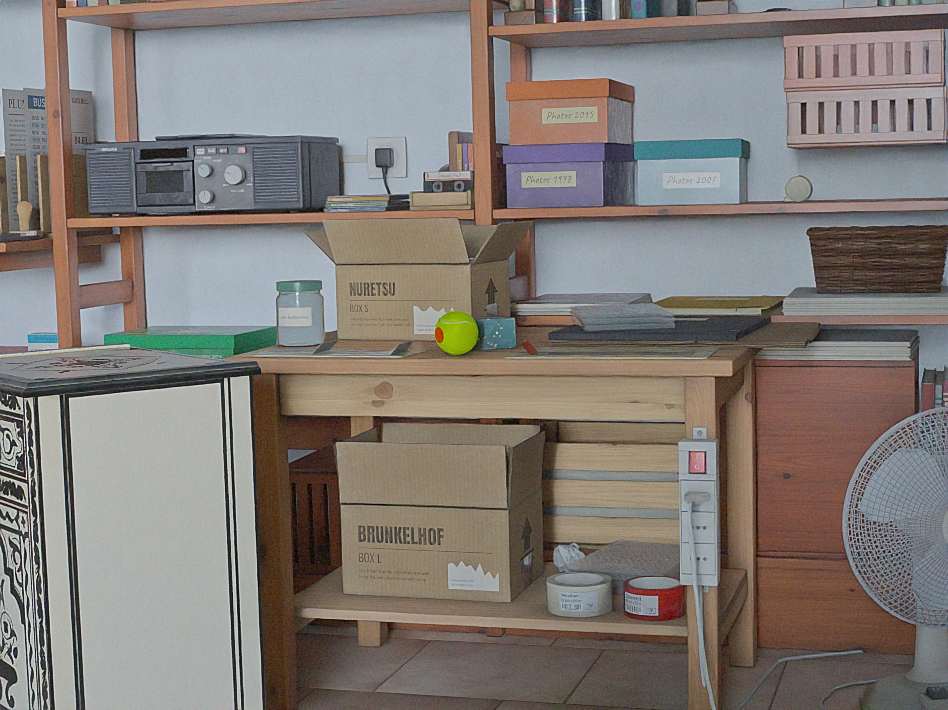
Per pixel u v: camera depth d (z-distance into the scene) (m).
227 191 3.253
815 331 2.711
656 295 3.338
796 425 2.969
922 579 2.570
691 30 3.025
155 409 2.261
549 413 2.516
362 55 3.456
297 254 3.541
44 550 2.174
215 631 2.338
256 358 2.594
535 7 3.070
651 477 3.094
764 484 2.996
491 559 2.702
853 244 2.986
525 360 2.473
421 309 2.809
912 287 2.976
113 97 3.622
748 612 2.901
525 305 3.069
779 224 3.256
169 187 3.326
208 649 2.333
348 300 2.858
